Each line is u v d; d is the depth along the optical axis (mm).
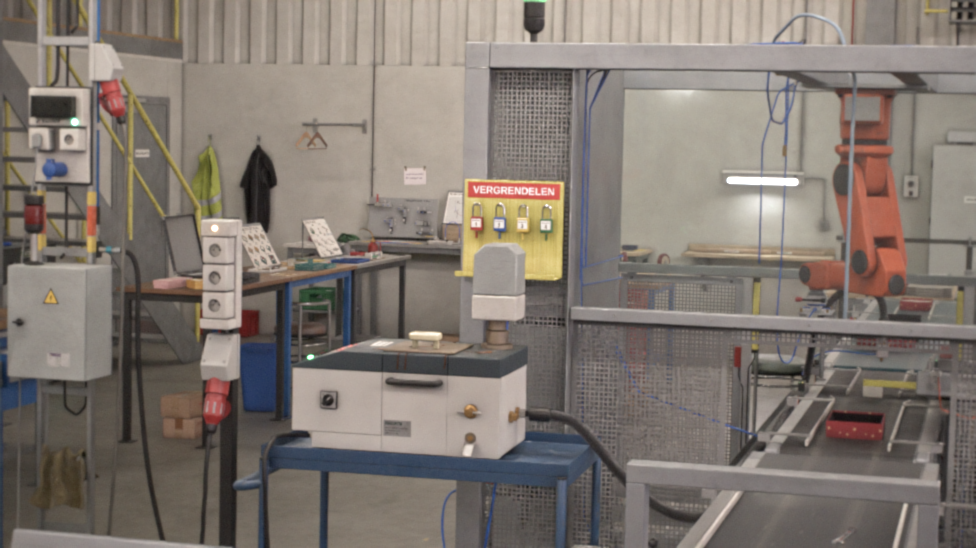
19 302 6264
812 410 6291
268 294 15969
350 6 15607
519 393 5171
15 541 1357
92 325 6257
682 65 5458
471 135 5653
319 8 15681
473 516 5742
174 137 15936
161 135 15659
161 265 15770
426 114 15454
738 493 4690
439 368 4956
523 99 5784
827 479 3645
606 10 15004
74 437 10498
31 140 6342
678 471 3727
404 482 9362
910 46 5274
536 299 5821
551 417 5096
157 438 10527
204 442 10242
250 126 15899
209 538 7976
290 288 11340
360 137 15630
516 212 5627
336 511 8606
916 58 5271
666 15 14872
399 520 8437
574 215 5640
